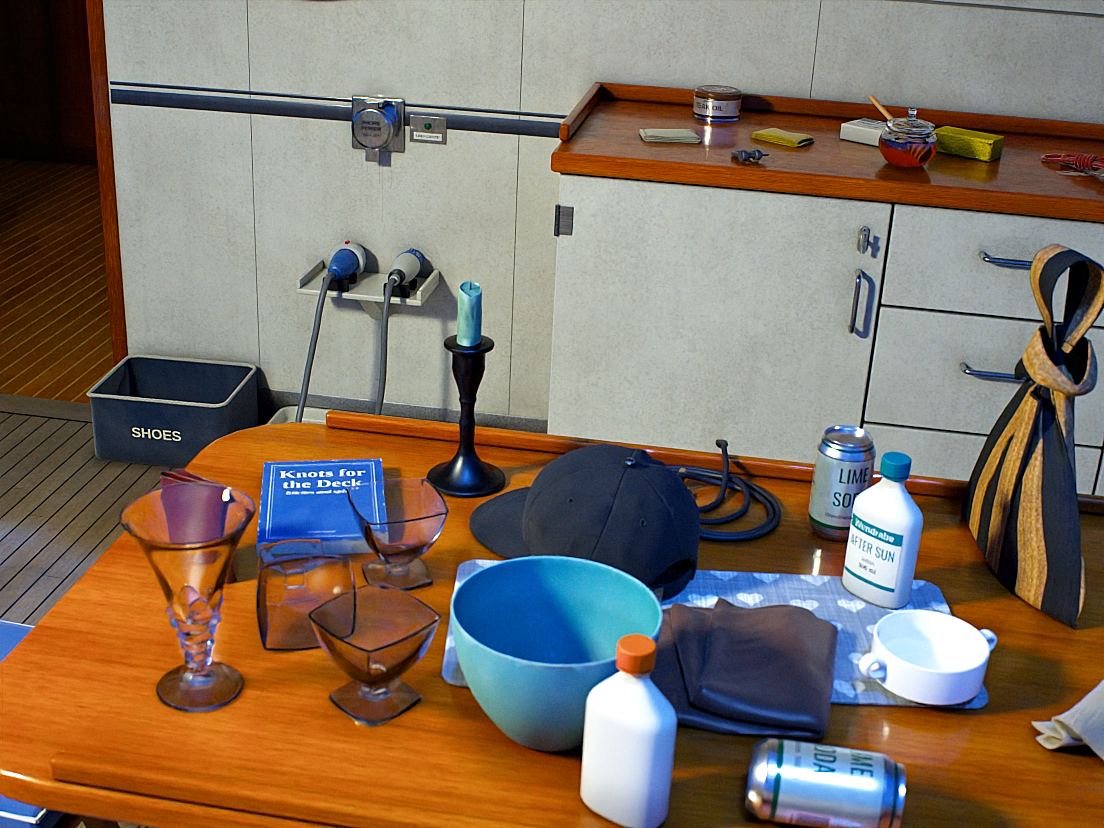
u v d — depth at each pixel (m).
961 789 1.193
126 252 3.462
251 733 1.221
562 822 1.133
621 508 1.414
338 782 1.166
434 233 3.308
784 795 1.107
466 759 1.202
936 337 2.629
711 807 1.158
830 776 1.106
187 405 3.273
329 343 3.466
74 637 1.343
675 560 1.433
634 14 3.034
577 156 2.599
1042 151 2.827
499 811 1.142
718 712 1.251
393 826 1.102
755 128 2.885
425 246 3.324
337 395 3.518
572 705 1.146
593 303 2.718
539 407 3.438
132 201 3.405
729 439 2.781
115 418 3.309
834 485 1.561
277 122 3.265
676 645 1.361
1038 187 2.538
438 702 1.277
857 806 1.100
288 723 1.236
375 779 1.172
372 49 3.161
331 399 3.523
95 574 1.453
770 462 1.731
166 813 1.133
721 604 1.406
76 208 5.339
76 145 5.935
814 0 2.960
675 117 2.948
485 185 3.241
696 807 1.157
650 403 2.779
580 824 1.132
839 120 3.007
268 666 1.316
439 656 1.345
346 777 1.172
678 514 1.439
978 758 1.234
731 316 2.681
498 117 3.174
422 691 1.291
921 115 2.994
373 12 3.127
